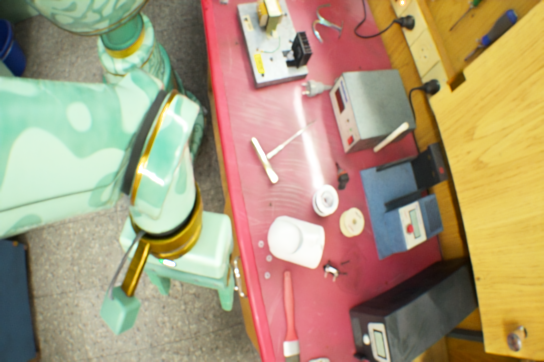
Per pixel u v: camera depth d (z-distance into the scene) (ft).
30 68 4.462
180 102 0.600
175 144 0.554
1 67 3.413
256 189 2.172
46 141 0.302
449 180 2.296
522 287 1.066
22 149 0.266
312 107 2.461
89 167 0.381
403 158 2.535
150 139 0.532
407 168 2.517
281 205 2.189
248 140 2.250
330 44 2.690
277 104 2.386
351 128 2.241
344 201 2.322
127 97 0.487
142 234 0.689
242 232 2.071
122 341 3.898
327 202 2.262
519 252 1.085
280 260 2.087
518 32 0.949
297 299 2.045
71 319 3.737
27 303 3.360
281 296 2.024
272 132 2.314
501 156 1.158
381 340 1.635
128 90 0.507
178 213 0.690
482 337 1.880
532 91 0.938
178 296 4.317
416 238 2.121
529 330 1.012
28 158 0.275
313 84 2.379
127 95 0.491
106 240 4.218
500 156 1.164
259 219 2.124
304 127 2.395
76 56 4.785
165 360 4.005
